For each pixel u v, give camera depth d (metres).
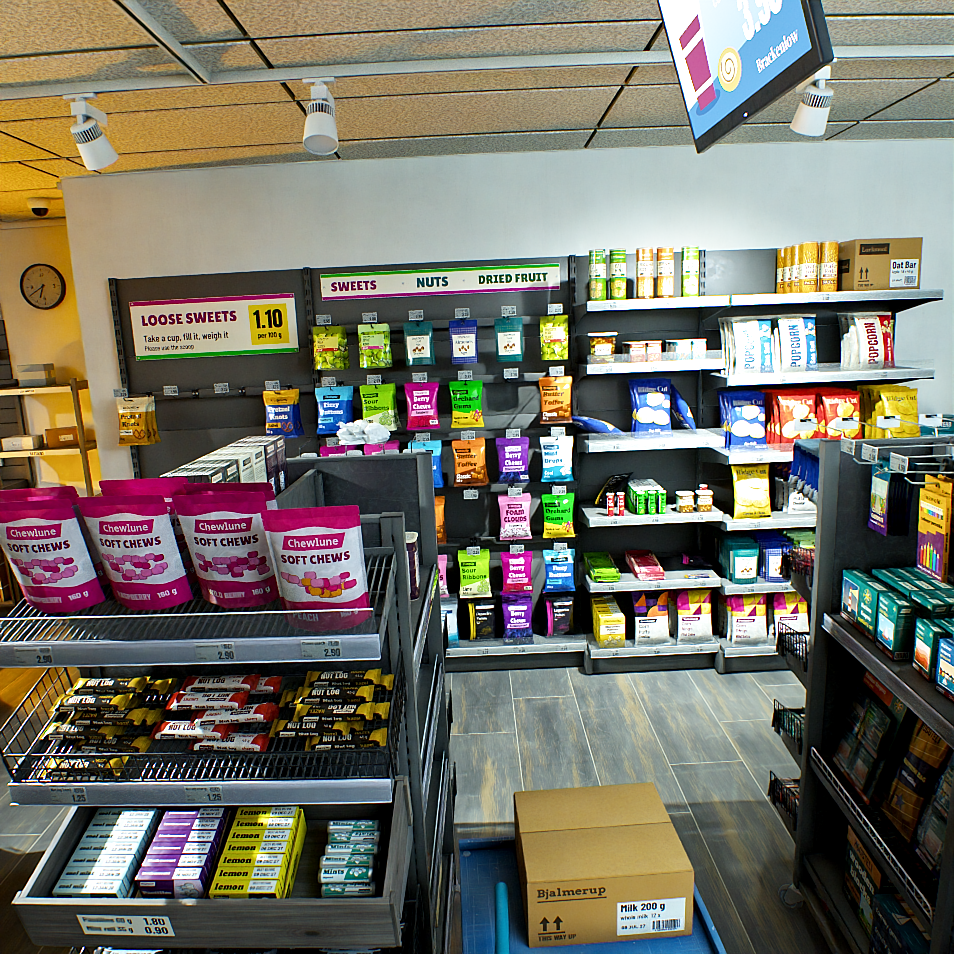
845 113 3.121
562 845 1.170
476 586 3.673
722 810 2.644
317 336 3.461
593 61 2.320
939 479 1.535
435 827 1.779
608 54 2.316
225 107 2.700
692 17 1.488
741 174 3.649
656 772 2.895
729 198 3.672
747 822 2.572
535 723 3.306
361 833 1.259
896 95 2.872
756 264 3.693
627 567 3.852
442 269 3.687
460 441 3.578
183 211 3.674
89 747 1.188
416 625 1.598
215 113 2.762
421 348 3.445
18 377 4.692
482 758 3.052
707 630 3.676
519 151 3.605
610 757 3.014
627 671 3.760
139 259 3.720
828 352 3.783
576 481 3.875
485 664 3.826
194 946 1.151
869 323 3.416
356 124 3.018
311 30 2.044
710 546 3.991
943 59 2.455
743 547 3.590
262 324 3.737
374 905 1.097
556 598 3.819
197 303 3.714
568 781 2.867
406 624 1.334
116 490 1.138
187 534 1.105
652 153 3.628
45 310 4.818
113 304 3.721
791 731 2.146
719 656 3.649
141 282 3.698
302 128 3.033
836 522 1.898
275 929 1.127
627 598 4.050
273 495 1.116
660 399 3.544
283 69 2.321
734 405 3.536
